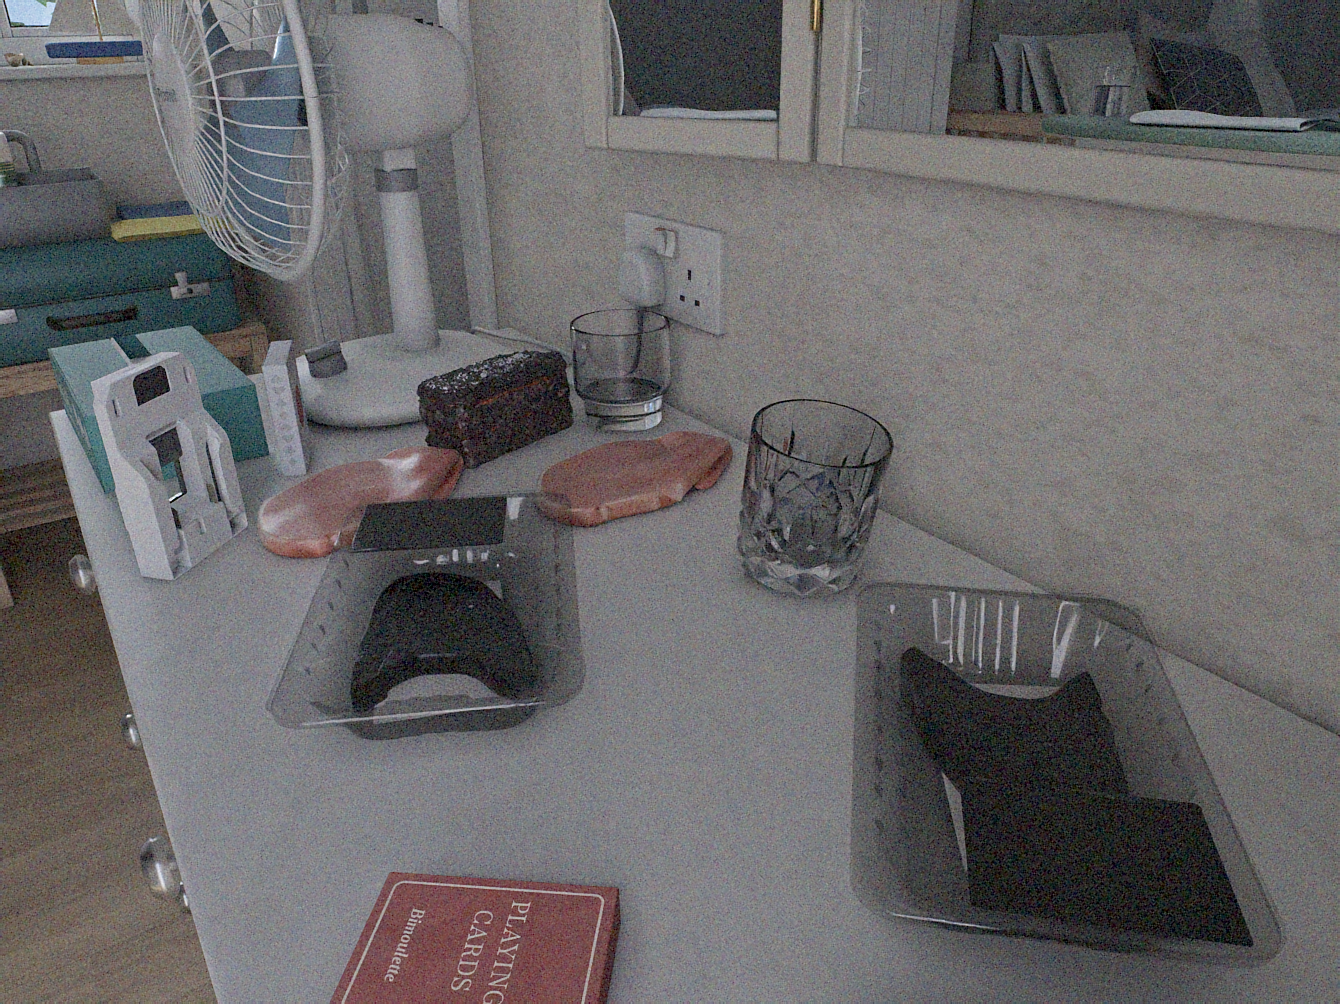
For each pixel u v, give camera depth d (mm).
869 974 354
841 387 727
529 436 818
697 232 812
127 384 588
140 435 602
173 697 511
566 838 417
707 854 407
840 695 504
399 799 440
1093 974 352
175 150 809
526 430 814
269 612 586
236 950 368
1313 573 477
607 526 681
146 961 1245
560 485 709
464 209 1184
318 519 665
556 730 482
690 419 867
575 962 338
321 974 358
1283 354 463
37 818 1479
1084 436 565
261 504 722
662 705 499
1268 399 474
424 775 454
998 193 571
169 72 733
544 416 828
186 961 1244
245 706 503
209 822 428
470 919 356
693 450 751
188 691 515
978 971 354
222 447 655
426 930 351
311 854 411
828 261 704
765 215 749
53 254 1868
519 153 1060
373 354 924
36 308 1876
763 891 389
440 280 2010
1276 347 465
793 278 741
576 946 344
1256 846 406
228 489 665
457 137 1148
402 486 706
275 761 464
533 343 1074
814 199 700
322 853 411
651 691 509
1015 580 605
